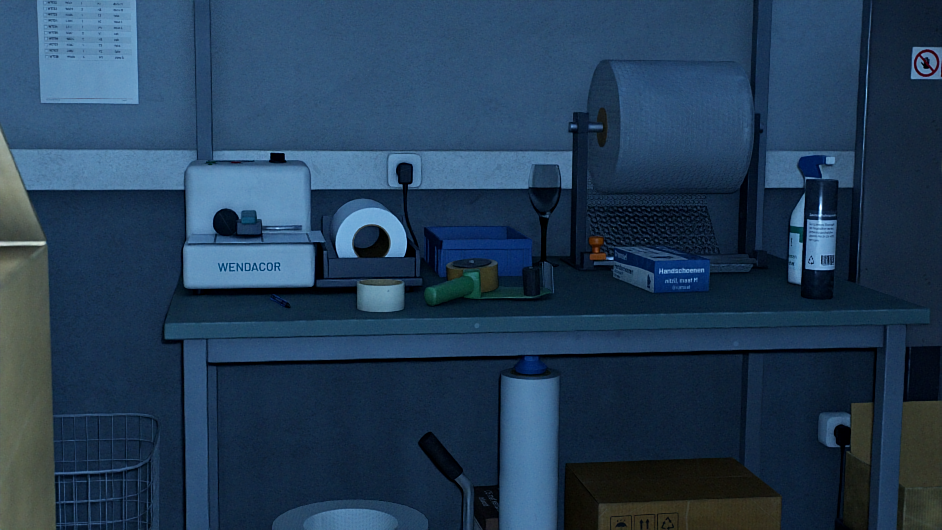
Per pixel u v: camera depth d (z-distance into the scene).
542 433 2.686
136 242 3.091
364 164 3.123
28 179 3.004
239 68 3.076
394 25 3.121
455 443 3.282
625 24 3.211
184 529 3.200
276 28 3.078
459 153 3.156
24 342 0.883
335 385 3.213
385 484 3.266
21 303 0.873
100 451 3.142
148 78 3.046
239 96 3.085
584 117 3.005
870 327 2.565
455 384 3.261
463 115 3.176
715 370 3.368
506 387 2.693
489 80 3.175
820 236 2.609
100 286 3.091
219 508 3.207
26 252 0.945
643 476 2.995
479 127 3.186
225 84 3.076
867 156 3.049
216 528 3.111
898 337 2.566
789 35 3.282
